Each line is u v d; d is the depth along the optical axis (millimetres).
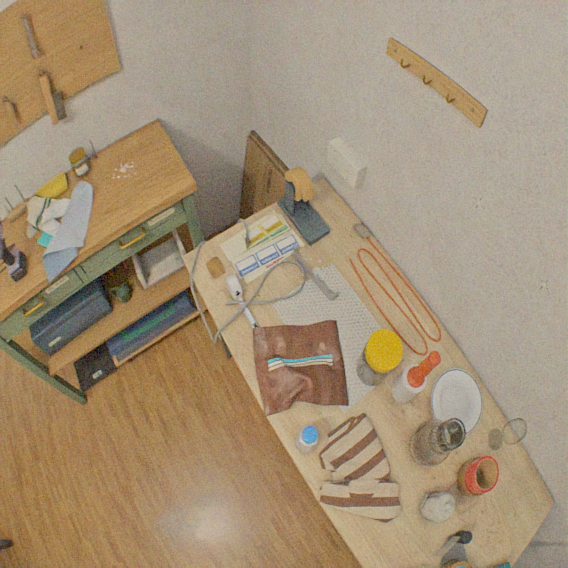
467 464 770
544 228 561
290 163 1513
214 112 1488
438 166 785
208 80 1346
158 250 1587
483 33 487
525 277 657
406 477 805
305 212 1190
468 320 907
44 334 1230
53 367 1313
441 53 607
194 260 1109
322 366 940
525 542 654
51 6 703
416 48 659
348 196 1225
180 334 1839
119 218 1059
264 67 1309
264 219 1200
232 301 1042
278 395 911
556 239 539
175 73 1228
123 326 1425
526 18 383
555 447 680
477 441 835
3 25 621
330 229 1185
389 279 1089
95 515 1342
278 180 1585
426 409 893
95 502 1377
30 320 1032
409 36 657
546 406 692
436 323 1013
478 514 729
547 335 638
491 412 873
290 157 1487
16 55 728
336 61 929
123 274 1546
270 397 908
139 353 1780
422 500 752
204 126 1511
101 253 1084
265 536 1359
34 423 1538
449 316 984
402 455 835
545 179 514
